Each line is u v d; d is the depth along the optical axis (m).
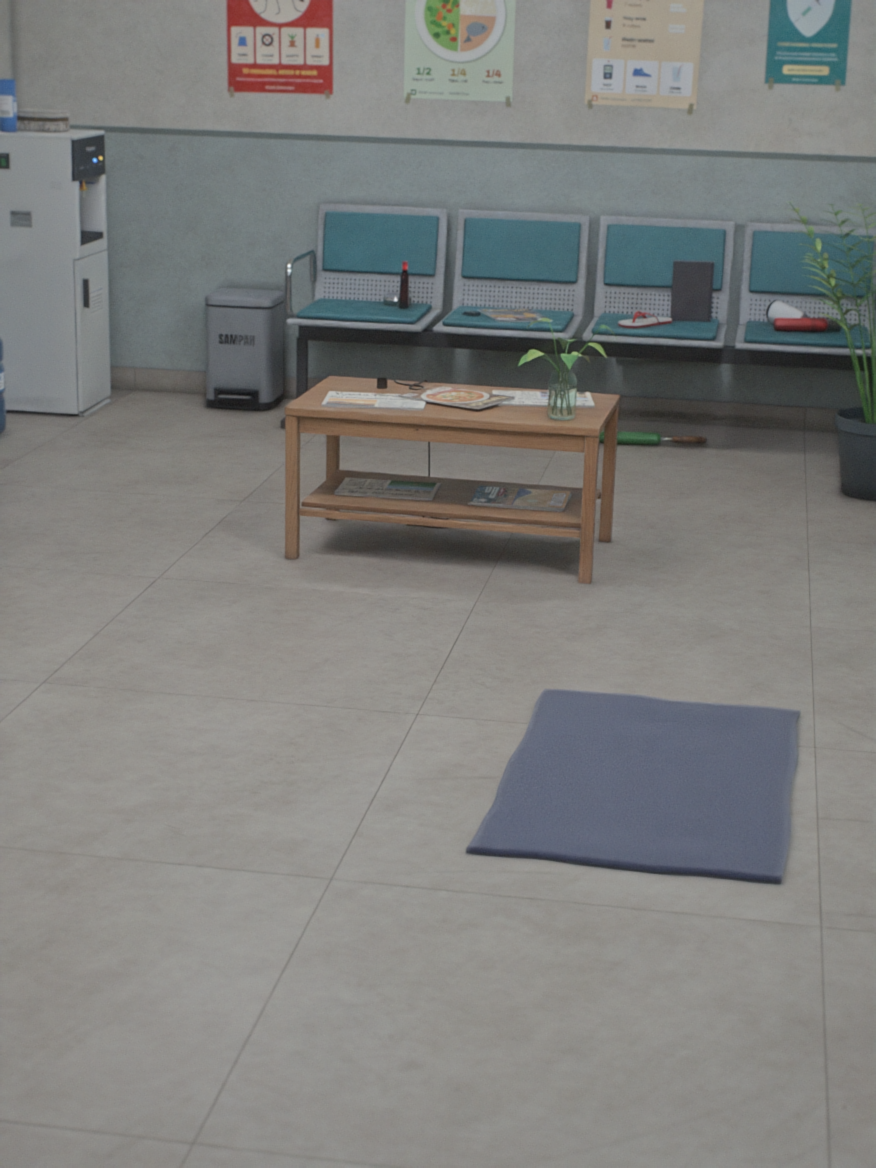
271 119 7.668
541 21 7.399
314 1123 2.879
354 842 3.833
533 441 5.493
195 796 4.030
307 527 6.070
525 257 7.554
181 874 3.674
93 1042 3.082
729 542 6.037
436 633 5.100
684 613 5.325
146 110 7.739
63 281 7.378
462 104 7.532
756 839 3.870
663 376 7.696
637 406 7.738
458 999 3.246
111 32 7.676
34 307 7.425
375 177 7.664
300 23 7.547
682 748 4.344
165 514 6.173
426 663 4.869
